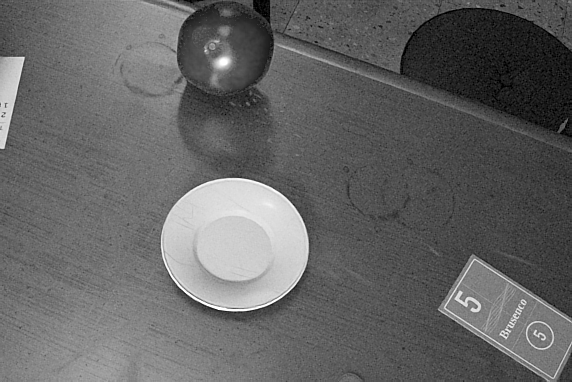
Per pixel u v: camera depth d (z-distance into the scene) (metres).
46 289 0.649
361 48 2.274
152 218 0.696
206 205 0.696
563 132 1.229
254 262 0.681
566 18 2.461
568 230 0.741
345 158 0.753
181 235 0.678
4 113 0.734
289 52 0.813
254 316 0.660
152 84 0.772
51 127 0.732
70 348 0.625
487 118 0.798
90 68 0.773
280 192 0.725
